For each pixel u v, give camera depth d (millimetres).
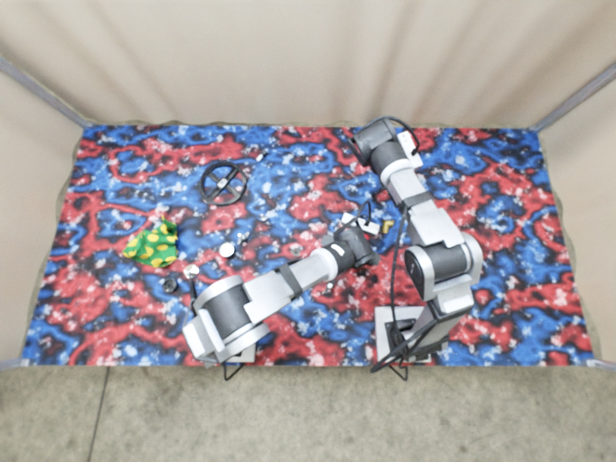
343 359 695
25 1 528
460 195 824
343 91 759
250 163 846
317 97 767
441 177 840
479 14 547
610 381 1338
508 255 774
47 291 734
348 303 734
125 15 544
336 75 695
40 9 538
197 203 808
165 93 753
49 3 522
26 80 681
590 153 720
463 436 1268
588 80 697
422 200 395
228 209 804
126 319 717
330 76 694
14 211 680
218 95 766
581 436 1273
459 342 709
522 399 1312
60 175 804
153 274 750
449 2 524
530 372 1345
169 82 712
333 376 1332
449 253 364
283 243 777
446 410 1296
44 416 1273
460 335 714
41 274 1453
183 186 823
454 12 540
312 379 1327
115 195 813
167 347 699
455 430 1274
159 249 722
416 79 710
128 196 812
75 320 715
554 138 844
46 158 757
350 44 616
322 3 520
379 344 689
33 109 725
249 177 833
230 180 825
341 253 436
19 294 701
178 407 1289
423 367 1347
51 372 1324
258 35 587
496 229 795
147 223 790
